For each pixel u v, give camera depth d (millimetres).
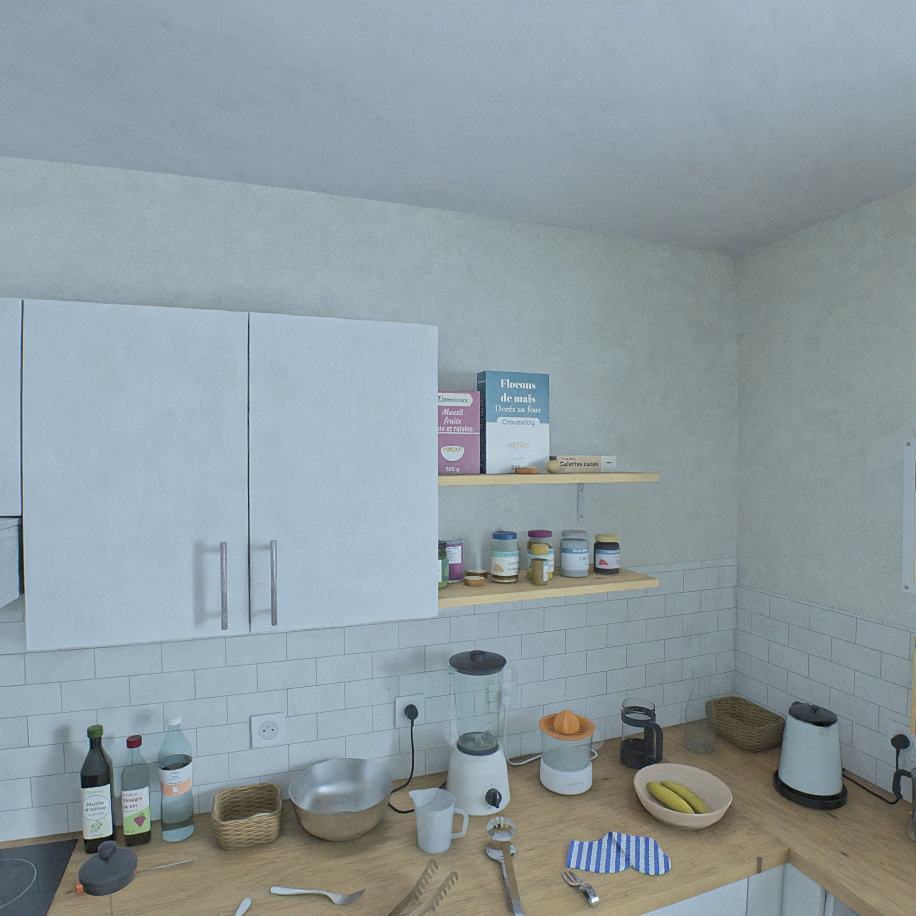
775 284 1853
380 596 1247
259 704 1477
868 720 1544
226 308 1455
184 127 1200
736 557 2012
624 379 1851
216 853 1279
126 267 1377
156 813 1394
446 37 943
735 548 2010
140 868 1219
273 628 1173
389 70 1029
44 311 1034
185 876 1201
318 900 1144
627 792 1530
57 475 1043
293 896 1153
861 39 915
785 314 1819
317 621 1203
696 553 1952
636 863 1241
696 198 1554
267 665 1484
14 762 1291
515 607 1718
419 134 1247
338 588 1217
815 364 1721
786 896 1294
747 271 1961
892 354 1500
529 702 1735
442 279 1646
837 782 1437
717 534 1982
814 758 1442
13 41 911
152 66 998
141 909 1100
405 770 1608
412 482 1269
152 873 1205
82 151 1281
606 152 1319
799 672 1759
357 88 1081
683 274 1929
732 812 1426
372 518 1240
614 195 1546
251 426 1158
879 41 916
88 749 1344
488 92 1096
